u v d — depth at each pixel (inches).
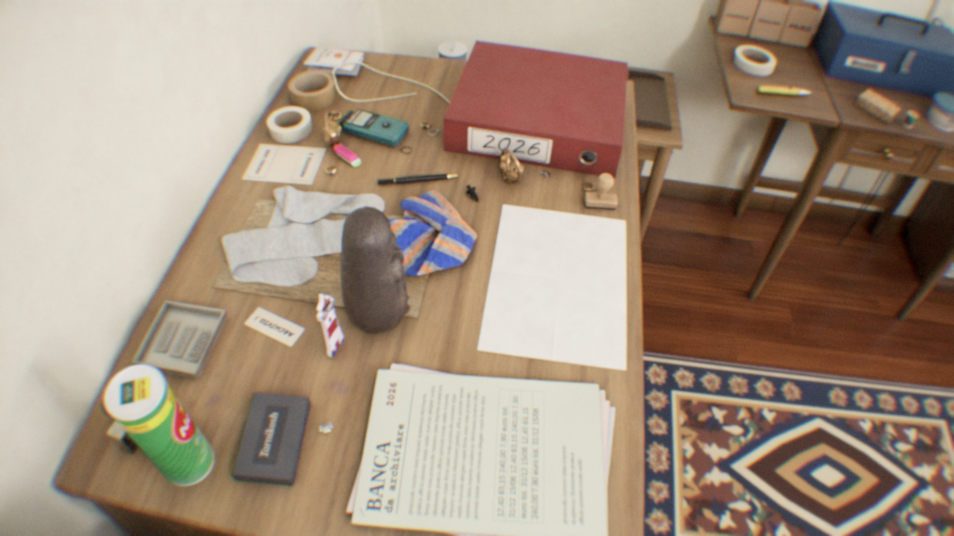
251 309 36.02
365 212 31.11
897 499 63.27
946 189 79.38
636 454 31.18
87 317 30.81
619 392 33.50
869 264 86.83
